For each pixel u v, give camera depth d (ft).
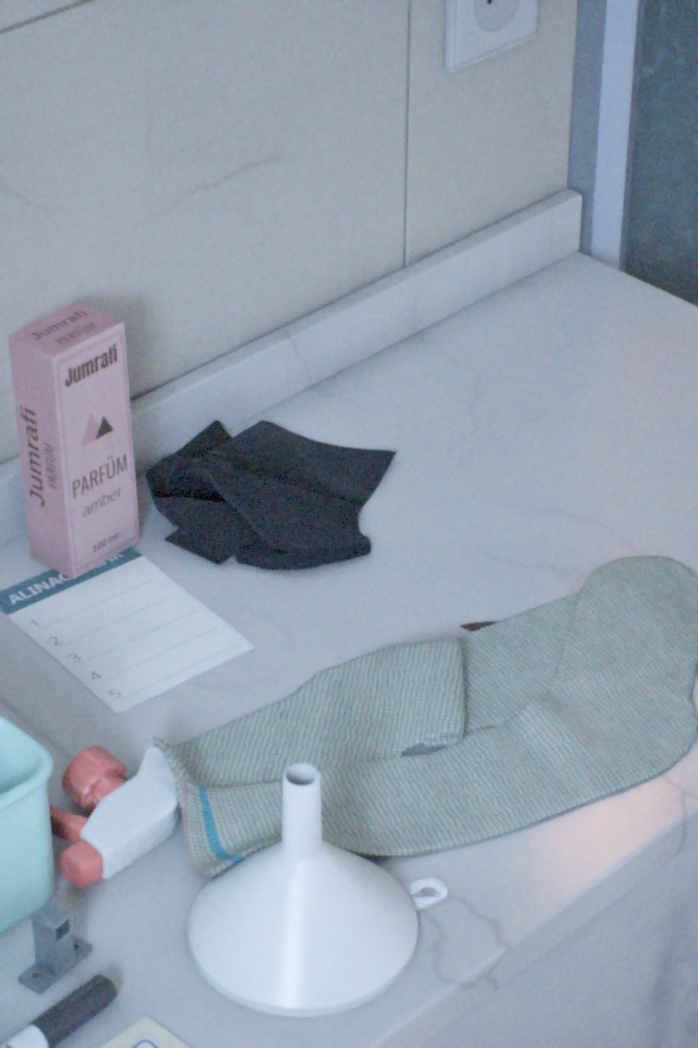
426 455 5.703
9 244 5.133
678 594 5.250
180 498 5.416
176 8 5.188
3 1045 4.156
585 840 4.648
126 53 5.141
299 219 5.745
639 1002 5.057
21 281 5.201
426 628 5.175
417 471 5.649
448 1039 4.547
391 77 5.765
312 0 5.469
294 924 4.290
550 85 6.205
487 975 4.410
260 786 4.735
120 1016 4.280
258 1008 4.290
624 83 6.412
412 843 4.622
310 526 5.408
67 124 5.107
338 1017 4.280
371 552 5.393
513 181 6.262
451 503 5.546
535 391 5.928
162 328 5.570
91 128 5.160
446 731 4.822
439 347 6.091
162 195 5.392
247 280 5.705
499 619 5.201
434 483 5.610
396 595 5.267
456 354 6.064
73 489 5.190
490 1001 4.600
